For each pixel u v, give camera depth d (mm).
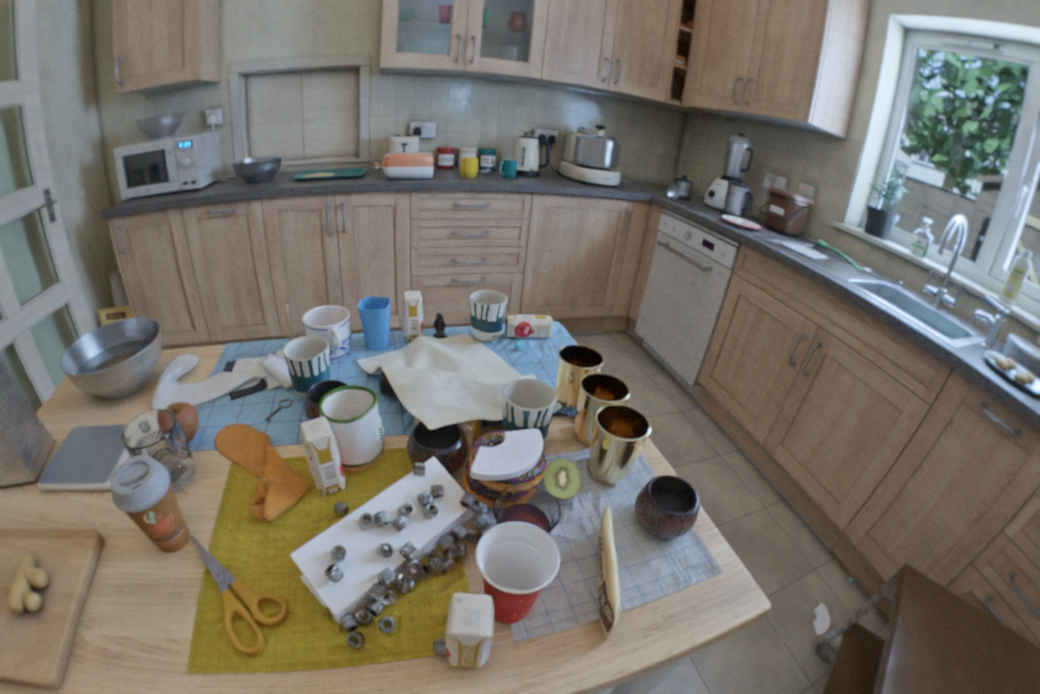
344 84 2043
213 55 1590
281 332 2034
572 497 582
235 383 706
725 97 1843
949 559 798
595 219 2206
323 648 363
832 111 1410
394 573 438
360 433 557
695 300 1959
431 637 393
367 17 1806
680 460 1729
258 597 386
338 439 549
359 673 348
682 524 491
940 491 863
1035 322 814
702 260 1879
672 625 417
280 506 493
